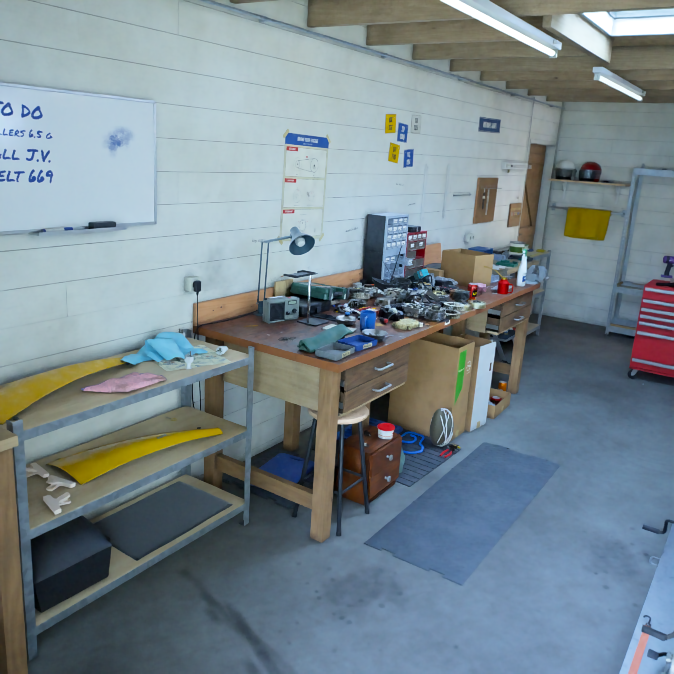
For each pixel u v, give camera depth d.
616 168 7.349
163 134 2.939
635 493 3.815
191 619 2.586
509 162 6.515
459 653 2.498
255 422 3.911
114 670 2.315
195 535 2.952
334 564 2.985
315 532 3.149
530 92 6.543
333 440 3.042
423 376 4.340
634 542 3.315
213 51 3.085
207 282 3.350
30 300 2.564
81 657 2.364
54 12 2.420
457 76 5.108
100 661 2.351
